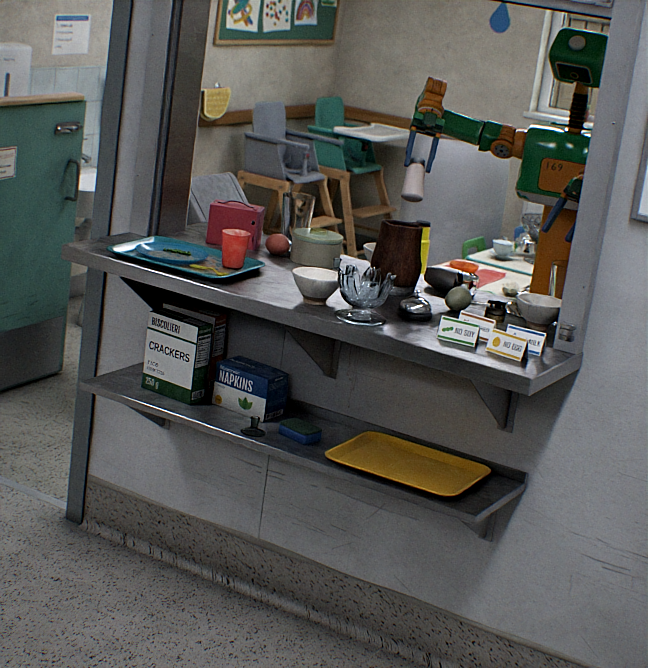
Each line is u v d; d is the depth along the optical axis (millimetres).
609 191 3293
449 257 6923
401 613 3791
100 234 4078
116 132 3989
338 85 8299
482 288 5726
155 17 3820
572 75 3827
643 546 3419
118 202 4041
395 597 3792
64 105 5214
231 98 7420
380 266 3676
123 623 3756
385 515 3770
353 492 3808
